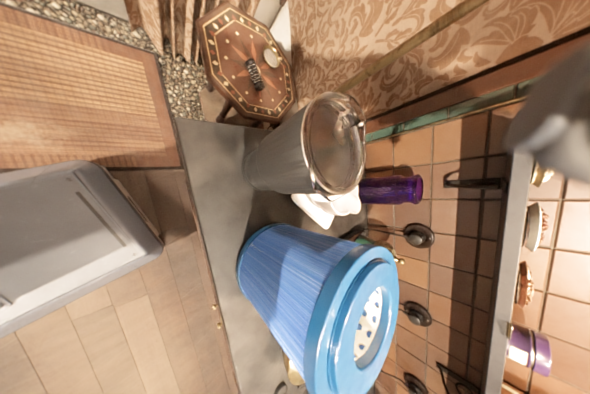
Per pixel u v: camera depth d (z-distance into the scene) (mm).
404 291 558
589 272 287
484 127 347
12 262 476
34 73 611
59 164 549
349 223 538
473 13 341
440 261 458
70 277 545
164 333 920
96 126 714
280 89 706
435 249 462
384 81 496
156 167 851
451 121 385
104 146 732
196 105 960
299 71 756
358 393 154
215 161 264
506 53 320
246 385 325
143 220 709
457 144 384
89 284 576
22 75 596
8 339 612
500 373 303
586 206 277
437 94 402
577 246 291
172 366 954
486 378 322
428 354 537
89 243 567
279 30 815
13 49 582
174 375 963
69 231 538
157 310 893
